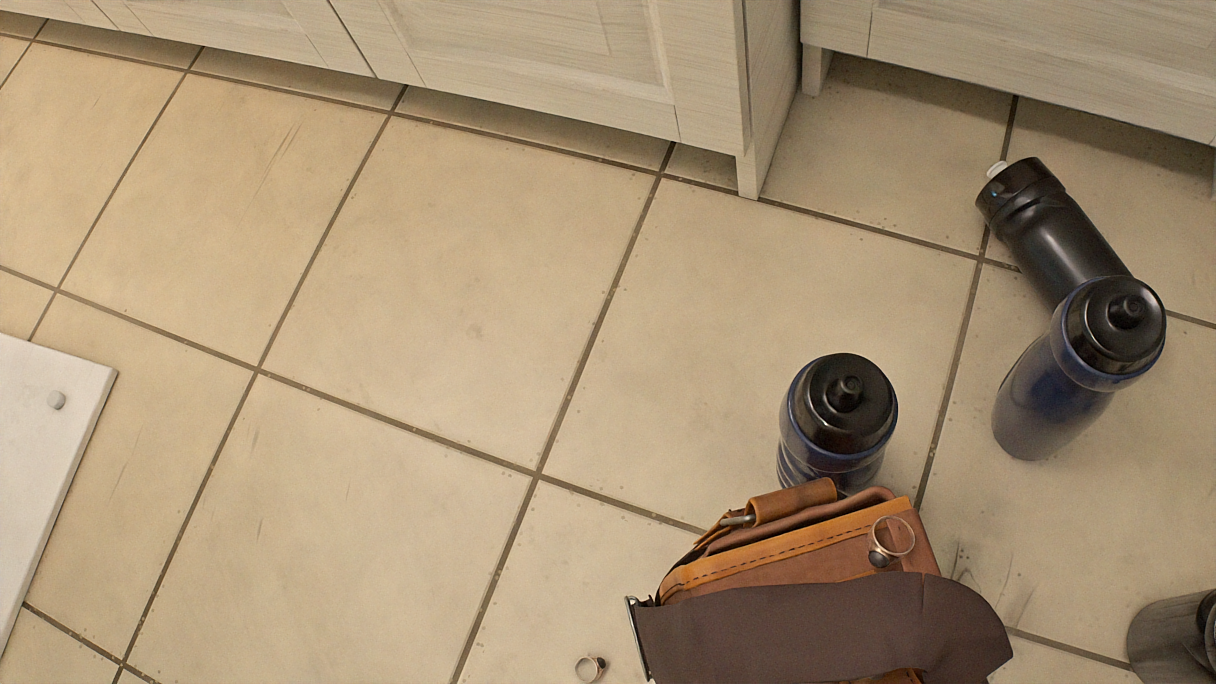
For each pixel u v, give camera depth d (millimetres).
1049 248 689
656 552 715
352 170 905
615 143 866
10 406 853
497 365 797
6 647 766
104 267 914
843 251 788
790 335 766
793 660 369
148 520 793
